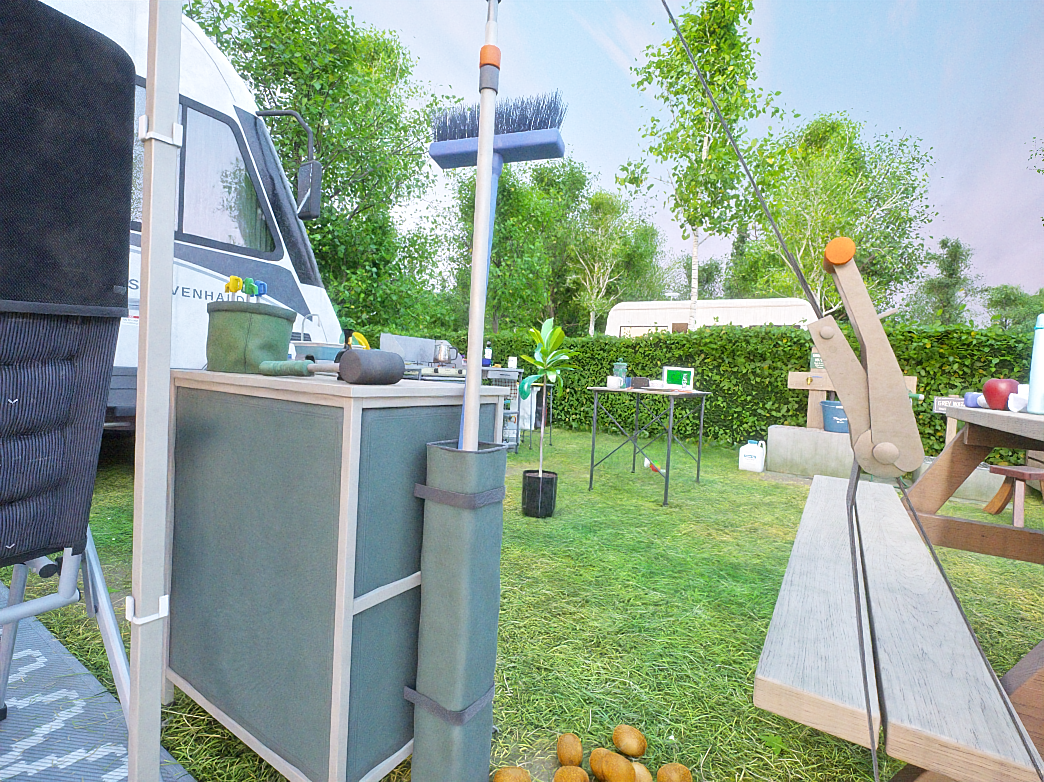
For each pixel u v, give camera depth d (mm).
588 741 1048
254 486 883
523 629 1489
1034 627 1678
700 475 4002
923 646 654
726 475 4170
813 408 4678
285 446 835
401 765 955
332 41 11479
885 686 562
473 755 844
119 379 2552
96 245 686
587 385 6303
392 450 819
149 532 581
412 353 4088
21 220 617
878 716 511
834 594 805
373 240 12808
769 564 2118
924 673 590
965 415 1437
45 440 693
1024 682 576
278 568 844
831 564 943
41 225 634
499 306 20041
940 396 4407
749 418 5218
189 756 950
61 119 646
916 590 839
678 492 3361
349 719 777
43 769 894
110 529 2069
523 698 1176
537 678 1246
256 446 883
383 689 833
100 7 2413
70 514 746
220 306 1034
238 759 922
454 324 38020
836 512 1343
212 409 967
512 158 975
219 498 950
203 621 977
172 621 1058
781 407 5099
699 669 1333
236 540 917
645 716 1135
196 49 2775
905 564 964
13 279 613
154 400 577
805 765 1007
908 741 496
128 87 705
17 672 1157
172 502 1056
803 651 626
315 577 792
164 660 1064
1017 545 1420
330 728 770
